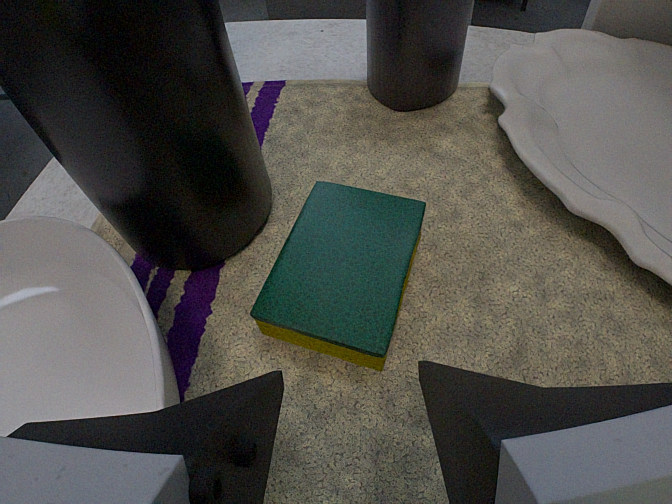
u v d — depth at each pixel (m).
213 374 0.155
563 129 0.219
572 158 0.201
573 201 0.163
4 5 0.072
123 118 0.109
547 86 0.243
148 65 0.102
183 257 0.174
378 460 0.130
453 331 0.157
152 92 0.108
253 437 0.063
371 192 0.175
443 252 0.180
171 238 0.161
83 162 0.121
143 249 0.171
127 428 0.054
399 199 0.171
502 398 0.057
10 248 0.168
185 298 0.178
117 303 0.165
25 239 0.166
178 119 0.121
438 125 0.237
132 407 0.143
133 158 0.122
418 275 0.174
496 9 2.254
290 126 0.249
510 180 0.204
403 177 0.212
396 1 0.187
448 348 0.153
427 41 0.205
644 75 0.253
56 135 0.110
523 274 0.169
